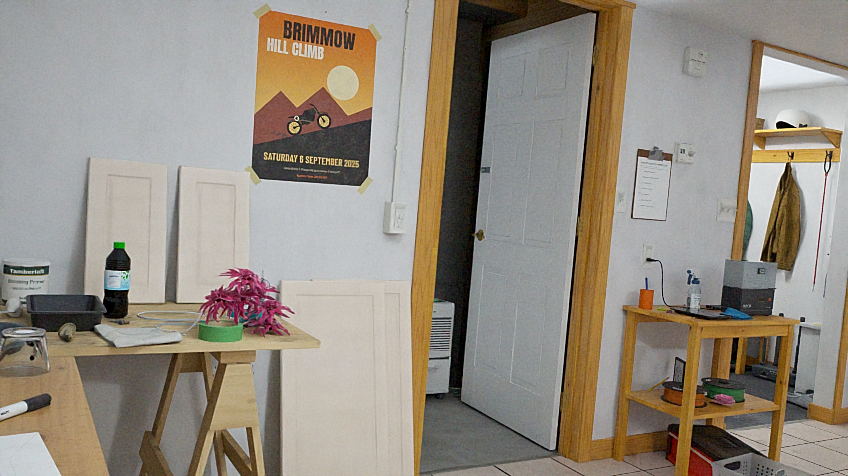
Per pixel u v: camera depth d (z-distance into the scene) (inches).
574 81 128.79
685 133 133.22
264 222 94.48
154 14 85.54
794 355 213.07
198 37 88.29
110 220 83.01
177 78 87.47
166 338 64.11
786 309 215.94
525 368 137.71
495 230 149.30
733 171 140.99
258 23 91.84
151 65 85.87
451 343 158.48
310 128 96.51
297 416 93.20
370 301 100.99
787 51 144.99
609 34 123.87
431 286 108.29
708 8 122.36
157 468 76.88
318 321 96.52
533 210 137.95
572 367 127.41
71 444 36.66
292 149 95.50
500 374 144.90
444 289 168.51
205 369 86.77
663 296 134.03
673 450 130.32
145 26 85.16
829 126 207.09
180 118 88.05
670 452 131.23
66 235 82.85
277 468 98.37
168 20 86.39
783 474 93.97
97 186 82.72
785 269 214.01
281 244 95.91
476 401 152.32
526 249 139.16
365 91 100.07
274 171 94.53
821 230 207.71
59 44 80.83
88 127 83.03
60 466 33.81
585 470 122.59
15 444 35.54
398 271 105.22
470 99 167.59
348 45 98.22
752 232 227.10
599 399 128.00
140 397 88.52
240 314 69.37
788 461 136.45
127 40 84.31
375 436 98.32
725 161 139.54
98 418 86.29
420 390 108.91
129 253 83.56
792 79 201.77
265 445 97.22
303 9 94.64
